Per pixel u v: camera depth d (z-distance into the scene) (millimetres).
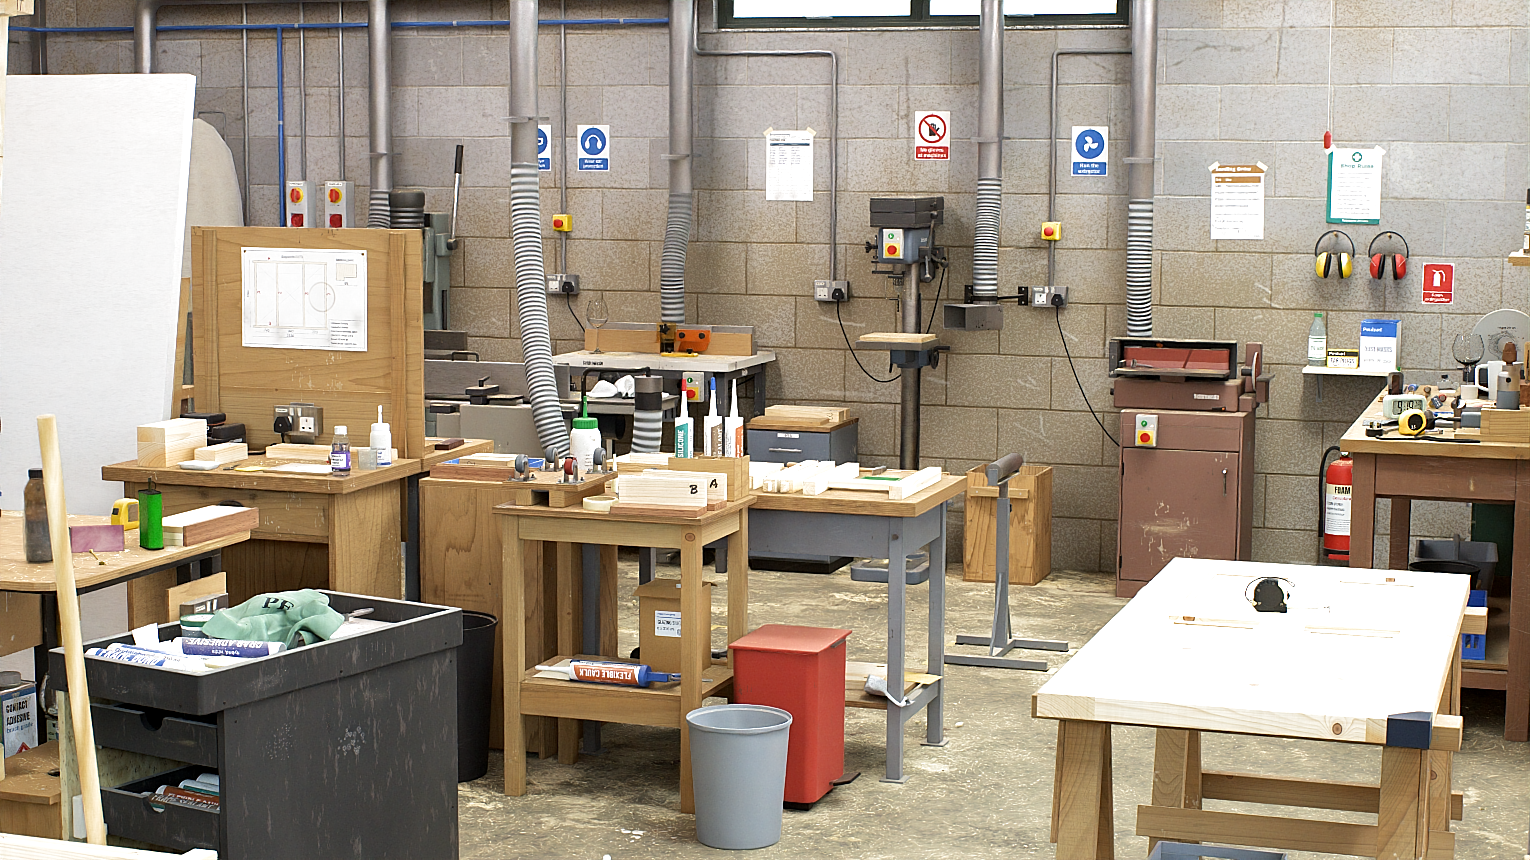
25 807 5135
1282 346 9764
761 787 6080
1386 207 9571
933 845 6149
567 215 10656
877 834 6245
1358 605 5270
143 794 4621
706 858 6027
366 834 4718
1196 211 9815
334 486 6638
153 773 4700
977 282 9893
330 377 7159
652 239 10592
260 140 11163
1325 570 5614
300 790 4545
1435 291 9542
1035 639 8554
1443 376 8787
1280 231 9715
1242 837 5392
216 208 10817
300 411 7152
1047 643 8522
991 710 7623
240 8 11120
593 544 6976
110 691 4405
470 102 10799
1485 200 9445
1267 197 9717
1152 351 9570
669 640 6669
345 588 6768
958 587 9740
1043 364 10092
